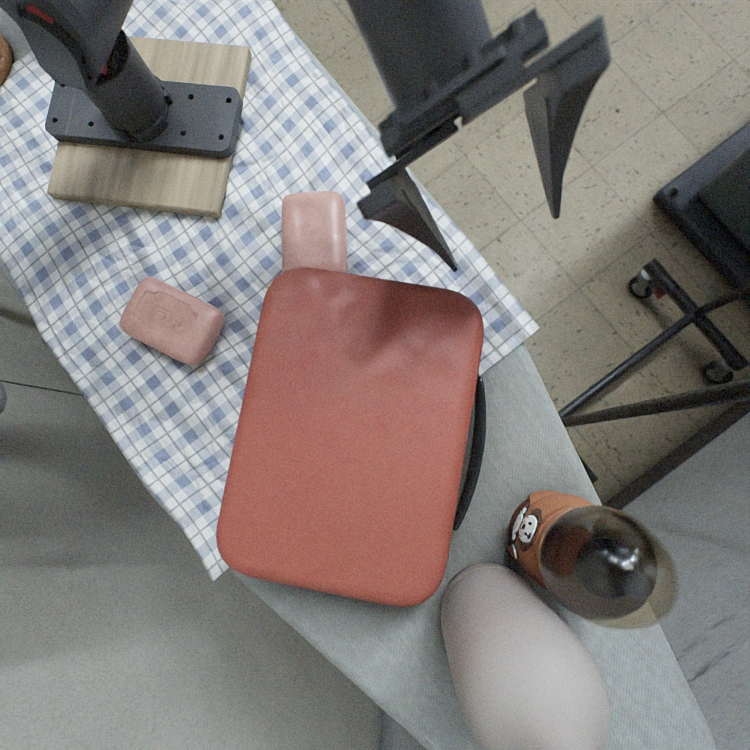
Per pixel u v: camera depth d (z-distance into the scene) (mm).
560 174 233
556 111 186
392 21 179
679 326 1117
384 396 298
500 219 1319
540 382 377
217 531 298
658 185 1299
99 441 748
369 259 392
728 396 485
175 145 391
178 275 402
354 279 307
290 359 303
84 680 452
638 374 1249
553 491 356
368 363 300
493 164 1337
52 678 425
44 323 405
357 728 868
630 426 1237
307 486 295
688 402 553
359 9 185
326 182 402
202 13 427
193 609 673
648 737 341
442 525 289
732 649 560
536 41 163
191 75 408
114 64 334
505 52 167
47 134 425
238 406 387
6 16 442
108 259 408
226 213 405
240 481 297
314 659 900
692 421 1227
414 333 301
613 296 1275
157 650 560
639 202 1297
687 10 1346
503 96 170
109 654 496
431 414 295
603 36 156
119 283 405
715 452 1056
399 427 295
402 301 303
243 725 605
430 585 286
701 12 1343
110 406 394
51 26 277
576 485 363
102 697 456
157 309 371
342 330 303
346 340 302
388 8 176
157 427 389
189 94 395
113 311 403
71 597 502
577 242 1297
